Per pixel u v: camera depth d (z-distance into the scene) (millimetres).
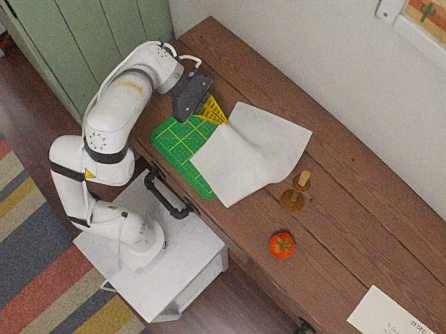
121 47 1314
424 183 888
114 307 1610
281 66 1059
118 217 823
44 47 1049
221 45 1110
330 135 1000
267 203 936
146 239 934
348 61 822
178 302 1482
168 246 1087
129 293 1043
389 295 846
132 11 1219
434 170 824
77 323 1580
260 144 960
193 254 1083
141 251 991
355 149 984
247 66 1081
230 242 962
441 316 820
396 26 619
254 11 967
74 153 691
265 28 985
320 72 935
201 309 1610
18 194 1805
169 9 1348
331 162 972
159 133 1005
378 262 877
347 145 989
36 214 1768
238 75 1070
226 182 930
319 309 841
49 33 1026
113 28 1214
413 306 833
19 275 1656
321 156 979
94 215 837
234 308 1610
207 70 1078
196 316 1599
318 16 794
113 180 695
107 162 665
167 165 975
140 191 1153
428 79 665
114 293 1633
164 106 1037
